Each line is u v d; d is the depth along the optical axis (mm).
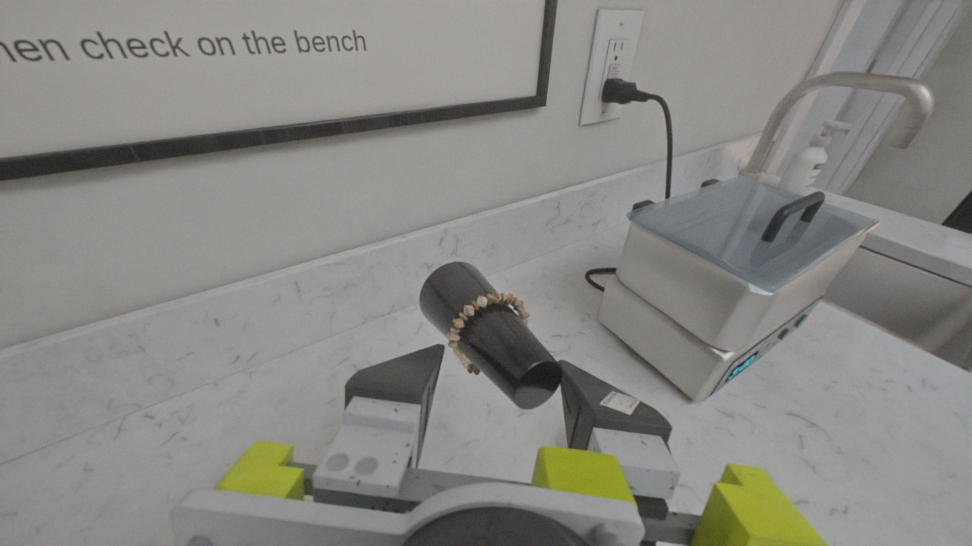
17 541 246
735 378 367
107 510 262
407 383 120
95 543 246
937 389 361
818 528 261
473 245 454
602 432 114
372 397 116
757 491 99
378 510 94
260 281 327
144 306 294
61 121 215
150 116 235
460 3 304
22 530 251
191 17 222
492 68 350
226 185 283
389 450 102
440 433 314
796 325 378
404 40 295
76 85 211
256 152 282
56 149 219
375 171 344
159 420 319
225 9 229
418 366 139
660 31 458
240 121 262
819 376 371
